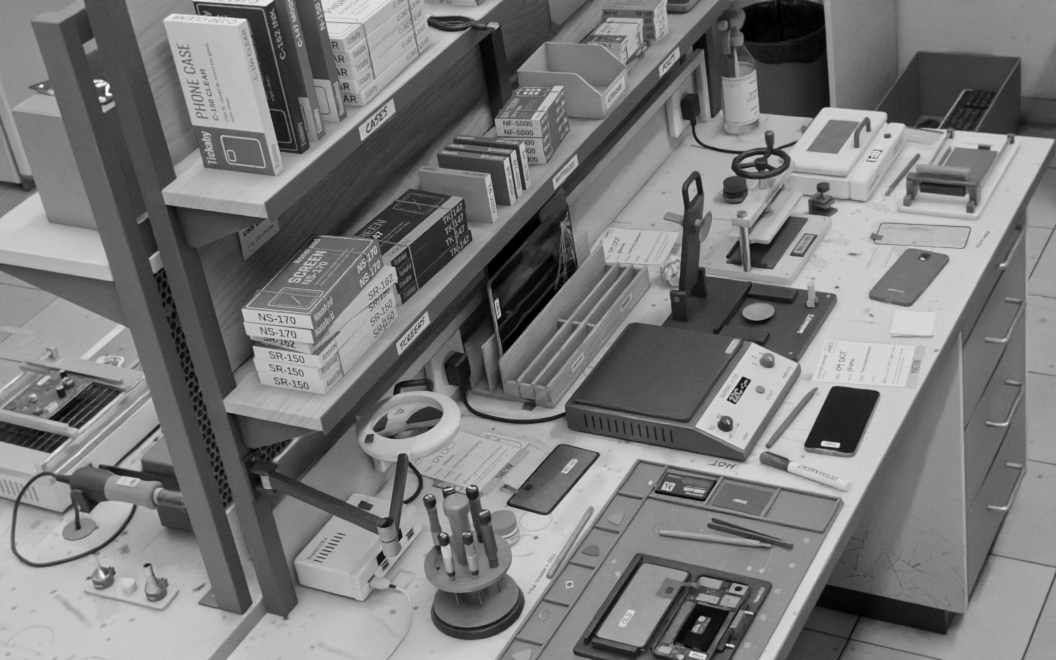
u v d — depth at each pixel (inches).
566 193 110.94
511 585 87.46
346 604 89.25
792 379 99.02
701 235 103.56
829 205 114.27
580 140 99.17
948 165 117.32
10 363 175.32
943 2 184.07
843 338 102.74
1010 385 123.35
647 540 89.82
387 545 79.77
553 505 93.41
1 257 82.87
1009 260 113.07
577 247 109.70
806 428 95.98
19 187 209.40
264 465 84.19
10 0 198.89
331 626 88.01
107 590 92.68
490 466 97.09
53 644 90.02
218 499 86.52
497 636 85.60
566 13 108.42
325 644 86.95
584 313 107.36
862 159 117.19
